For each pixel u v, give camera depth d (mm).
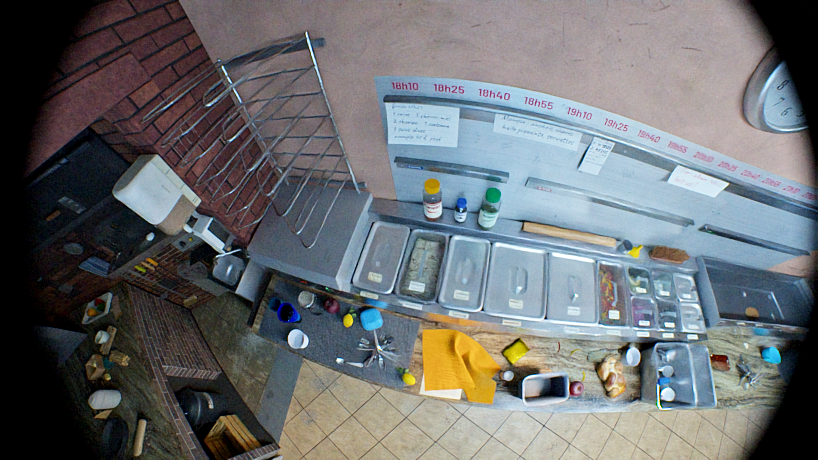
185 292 1821
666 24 303
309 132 927
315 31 549
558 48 460
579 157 718
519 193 953
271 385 1671
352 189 1206
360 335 1108
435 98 689
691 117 433
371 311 1125
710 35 273
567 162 753
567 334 884
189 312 2006
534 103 618
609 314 847
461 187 1015
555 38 441
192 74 588
